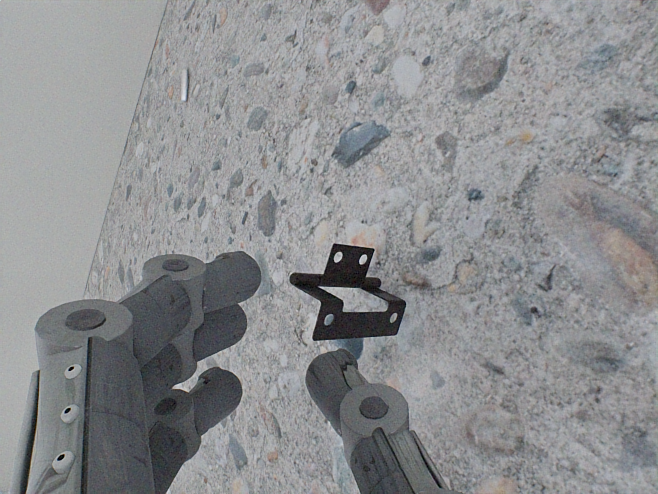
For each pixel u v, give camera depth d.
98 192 0.579
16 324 0.636
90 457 0.053
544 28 0.160
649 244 0.130
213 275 0.111
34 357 0.687
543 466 0.147
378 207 0.216
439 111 0.193
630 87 0.137
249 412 0.288
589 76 0.147
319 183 0.252
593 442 0.137
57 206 0.563
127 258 0.512
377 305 0.211
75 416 0.061
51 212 0.563
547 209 0.154
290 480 0.250
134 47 0.496
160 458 0.110
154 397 0.106
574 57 0.151
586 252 0.143
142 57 0.507
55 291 0.636
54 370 0.070
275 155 0.290
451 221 0.184
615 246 0.137
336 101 0.247
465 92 0.184
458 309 0.178
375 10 0.229
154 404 0.107
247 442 0.287
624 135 0.137
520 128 0.164
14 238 0.559
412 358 0.193
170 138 0.439
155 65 0.496
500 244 0.167
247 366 0.294
